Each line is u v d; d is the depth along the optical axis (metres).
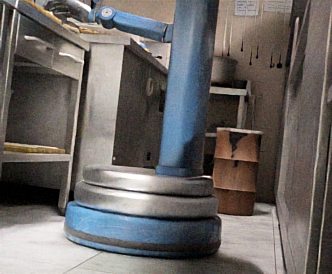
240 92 4.315
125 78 2.814
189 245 1.955
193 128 2.082
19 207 2.826
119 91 2.730
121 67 2.728
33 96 2.803
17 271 1.540
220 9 4.902
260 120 4.803
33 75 2.710
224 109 4.862
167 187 1.969
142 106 3.239
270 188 4.766
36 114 2.797
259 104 4.810
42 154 2.342
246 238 2.600
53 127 2.778
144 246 1.901
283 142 3.123
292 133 2.756
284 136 3.123
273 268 1.964
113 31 4.124
